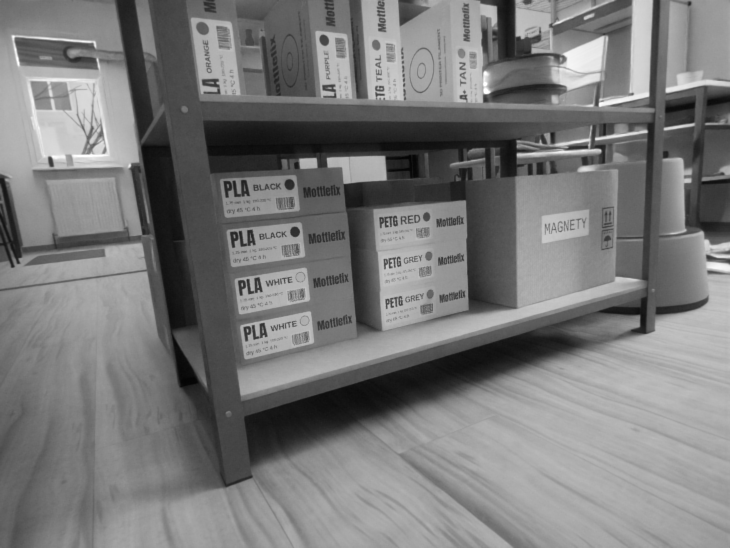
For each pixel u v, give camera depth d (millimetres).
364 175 4368
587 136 3263
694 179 2209
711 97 2499
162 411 872
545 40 3427
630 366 912
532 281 950
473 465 631
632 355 966
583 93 2972
